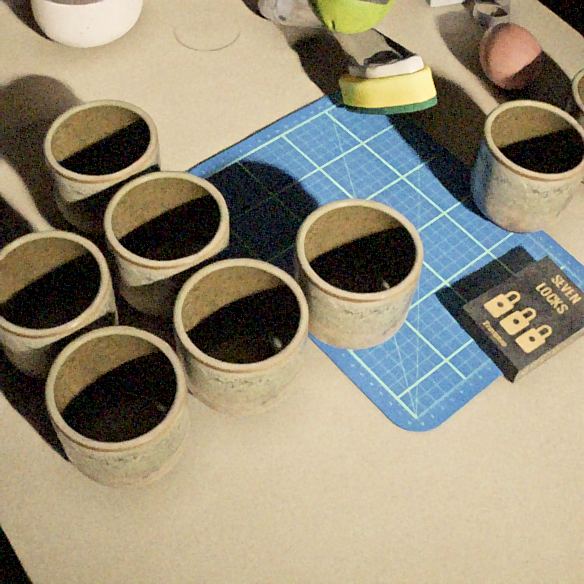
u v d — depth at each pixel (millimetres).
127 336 557
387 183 743
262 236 704
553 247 710
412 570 553
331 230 637
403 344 650
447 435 611
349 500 580
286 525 568
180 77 815
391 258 647
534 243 712
